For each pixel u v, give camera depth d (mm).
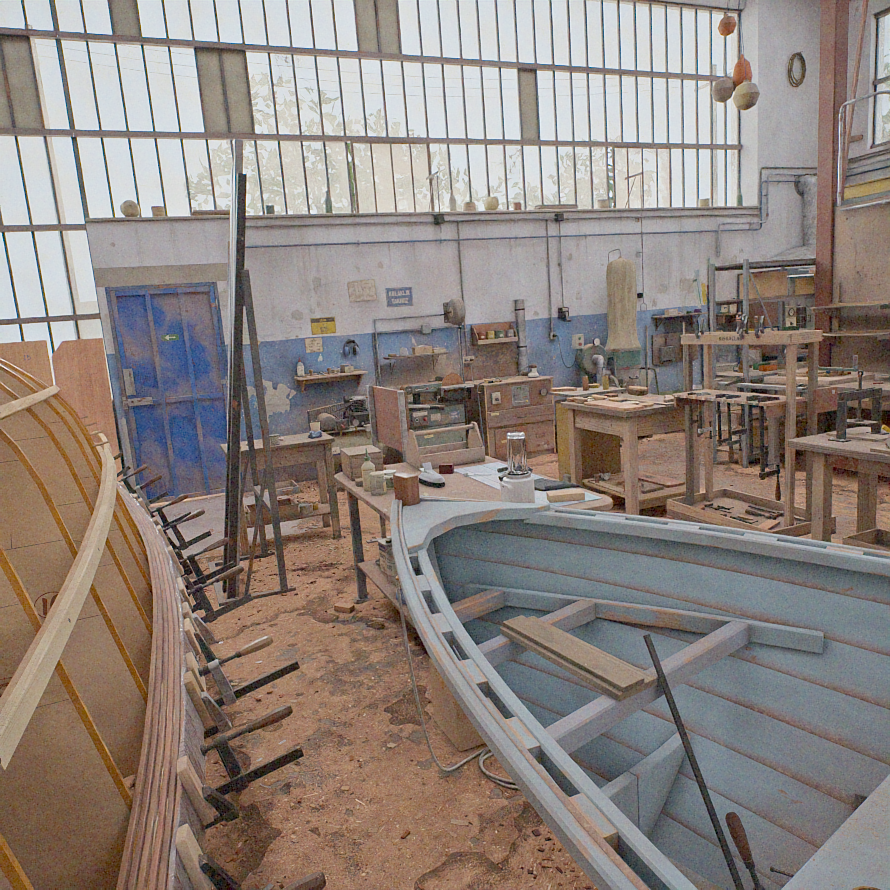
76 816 1333
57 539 1636
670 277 8838
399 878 2042
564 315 8234
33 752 1286
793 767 1550
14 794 1282
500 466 3889
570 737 1306
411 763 2570
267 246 6910
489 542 2045
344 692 3106
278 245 6946
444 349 7589
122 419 6676
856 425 6330
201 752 1665
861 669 1552
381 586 3678
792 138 9269
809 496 4162
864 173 9071
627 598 1853
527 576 1990
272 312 7063
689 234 8857
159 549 3043
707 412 4843
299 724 2882
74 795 1327
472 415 7763
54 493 1995
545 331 8270
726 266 6436
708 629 1725
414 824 2257
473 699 1095
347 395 7076
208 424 7004
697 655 1547
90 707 1715
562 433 6062
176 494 6956
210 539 5623
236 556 4206
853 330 6229
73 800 1327
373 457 3838
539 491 3281
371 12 7324
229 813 1581
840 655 1580
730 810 1560
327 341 7313
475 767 2518
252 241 6897
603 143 8506
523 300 7941
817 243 6405
